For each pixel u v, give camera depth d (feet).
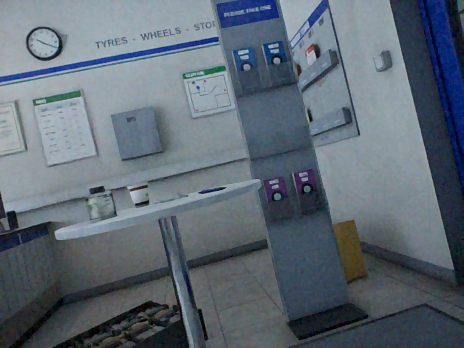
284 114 6.003
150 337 5.463
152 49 11.473
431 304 5.459
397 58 5.974
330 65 7.807
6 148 10.752
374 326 5.189
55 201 10.769
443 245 5.936
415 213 6.464
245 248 11.606
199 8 11.726
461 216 5.878
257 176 5.903
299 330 5.510
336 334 5.233
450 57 5.508
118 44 11.338
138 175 11.114
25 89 10.926
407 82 5.872
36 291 9.138
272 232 5.902
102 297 10.581
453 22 5.408
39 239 10.042
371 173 7.606
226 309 7.263
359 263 7.115
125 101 11.303
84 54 11.192
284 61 5.956
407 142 6.224
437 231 5.999
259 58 5.981
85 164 11.075
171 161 11.422
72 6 11.198
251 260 10.550
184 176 11.459
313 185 5.944
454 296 5.544
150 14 11.508
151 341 5.463
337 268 6.026
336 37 7.682
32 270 9.187
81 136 11.047
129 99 11.322
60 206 10.935
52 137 10.935
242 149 11.580
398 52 5.917
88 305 10.094
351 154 8.257
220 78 11.687
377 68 6.325
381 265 7.595
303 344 5.190
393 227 7.267
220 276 9.697
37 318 8.859
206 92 11.609
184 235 11.392
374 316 5.513
